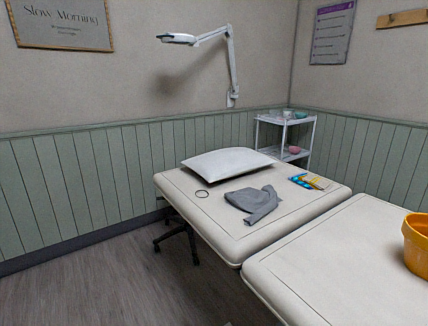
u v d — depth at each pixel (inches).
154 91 63.99
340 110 80.95
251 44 78.51
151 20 58.24
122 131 61.76
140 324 45.56
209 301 50.31
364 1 68.90
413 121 64.95
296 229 32.70
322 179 43.04
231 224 30.82
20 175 51.58
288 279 22.72
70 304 49.34
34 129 50.90
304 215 33.69
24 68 47.12
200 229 31.86
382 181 74.10
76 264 59.44
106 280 55.00
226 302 50.14
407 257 23.66
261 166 45.76
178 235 70.62
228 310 48.45
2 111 47.09
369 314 19.43
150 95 63.66
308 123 92.05
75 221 61.39
